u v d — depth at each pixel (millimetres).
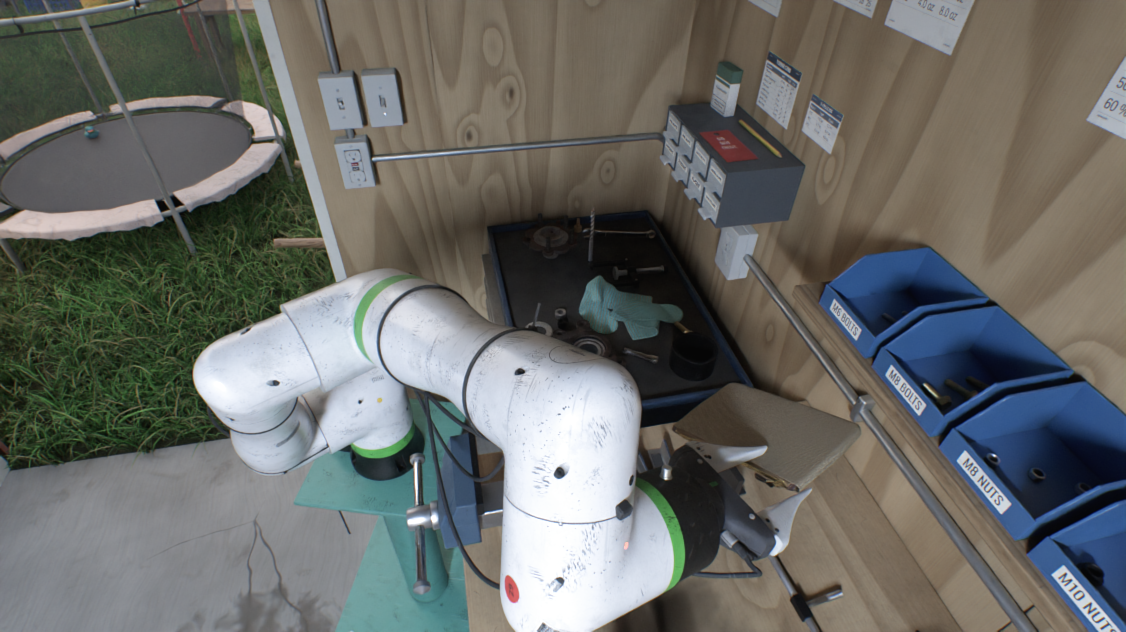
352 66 1280
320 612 1647
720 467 644
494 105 1403
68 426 2043
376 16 1226
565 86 1409
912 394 633
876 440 921
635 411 425
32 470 1973
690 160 1133
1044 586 499
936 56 721
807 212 1025
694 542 504
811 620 786
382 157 1407
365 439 1135
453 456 756
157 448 2053
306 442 981
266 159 3060
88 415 2156
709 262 1448
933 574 835
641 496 501
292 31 1211
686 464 608
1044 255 619
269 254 2930
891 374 661
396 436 1161
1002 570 719
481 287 1755
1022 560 517
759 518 571
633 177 1615
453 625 1615
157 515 1859
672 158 1252
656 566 472
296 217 3101
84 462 2001
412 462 898
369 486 1201
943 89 717
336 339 705
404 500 1179
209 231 2850
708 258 1451
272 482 1957
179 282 2752
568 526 416
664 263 1505
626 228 1625
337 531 1830
